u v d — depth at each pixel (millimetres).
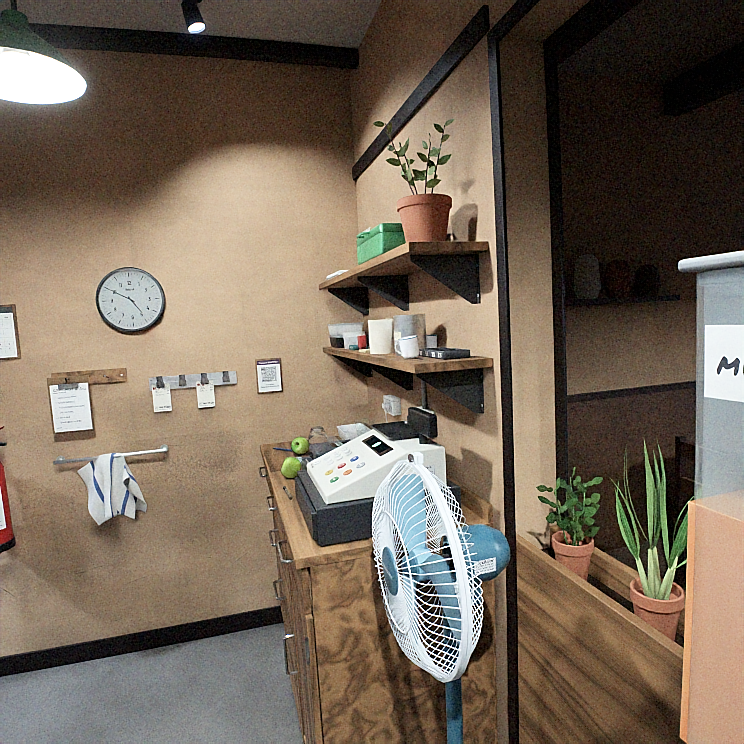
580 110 2796
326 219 2432
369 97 2143
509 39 1216
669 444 3138
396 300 1882
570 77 2762
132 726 1854
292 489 1716
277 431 2440
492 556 958
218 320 2323
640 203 2961
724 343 265
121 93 2133
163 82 2177
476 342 1404
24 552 2156
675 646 830
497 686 1437
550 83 1232
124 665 2215
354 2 1903
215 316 2318
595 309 2921
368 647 1272
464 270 1354
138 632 2316
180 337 2281
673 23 2296
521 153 1247
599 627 994
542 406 1320
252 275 2352
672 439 3142
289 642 1836
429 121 1580
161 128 2190
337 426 2471
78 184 2113
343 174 2439
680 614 950
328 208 2431
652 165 2967
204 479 2358
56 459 2164
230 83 2258
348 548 1242
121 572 2280
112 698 2007
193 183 2247
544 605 1178
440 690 1343
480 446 1430
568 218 2823
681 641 930
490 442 1372
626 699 931
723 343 266
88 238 2141
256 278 2358
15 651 2171
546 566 1159
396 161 1341
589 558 1152
